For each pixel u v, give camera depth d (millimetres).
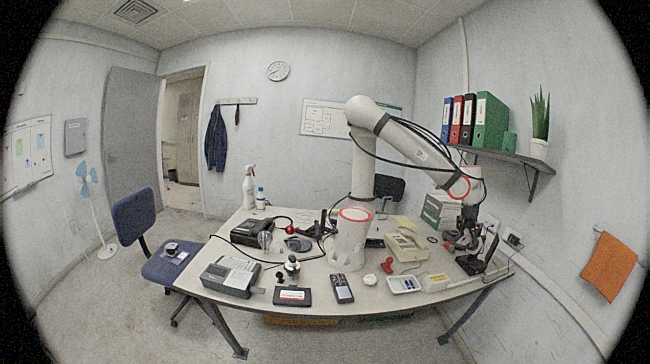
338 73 1690
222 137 1780
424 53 1454
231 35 1408
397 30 1313
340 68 1672
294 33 1493
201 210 2285
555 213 346
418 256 672
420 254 670
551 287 252
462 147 797
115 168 1038
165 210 2017
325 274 579
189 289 378
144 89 1204
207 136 1729
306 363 673
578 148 200
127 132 1140
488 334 507
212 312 473
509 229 616
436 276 514
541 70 296
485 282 484
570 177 263
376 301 468
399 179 1802
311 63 1635
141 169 1499
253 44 1493
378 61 1656
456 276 559
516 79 499
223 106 1700
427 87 1514
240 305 389
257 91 1689
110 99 722
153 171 1745
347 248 592
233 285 402
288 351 739
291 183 2035
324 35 1526
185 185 3186
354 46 1588
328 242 783
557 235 313
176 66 1421
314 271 588
